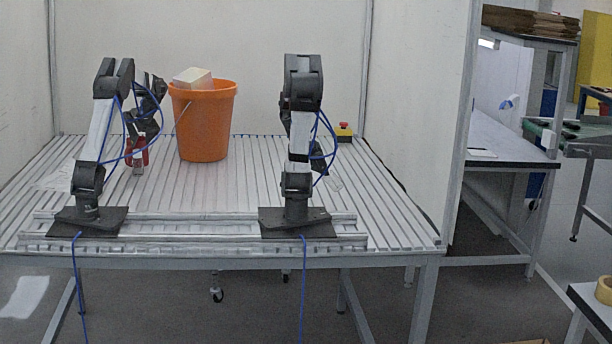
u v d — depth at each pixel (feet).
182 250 4.530
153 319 8.470
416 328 5.135
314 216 4.922
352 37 7.575
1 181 5.546
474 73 4.315
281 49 7.516
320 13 7.402
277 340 8.174
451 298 9.459
